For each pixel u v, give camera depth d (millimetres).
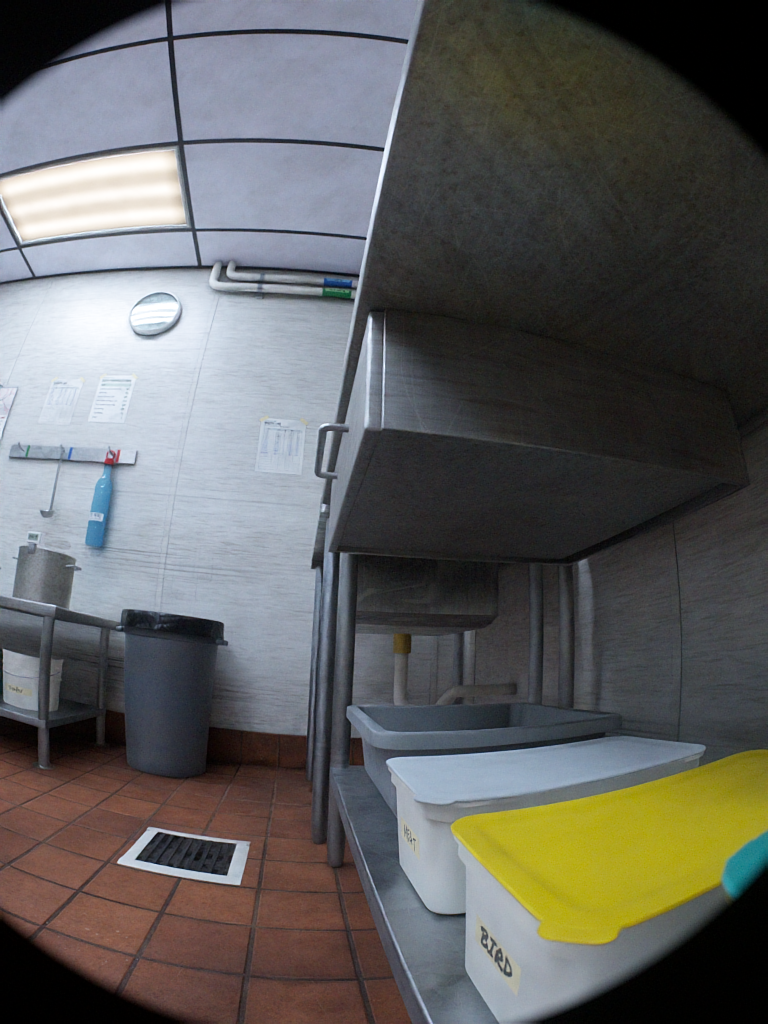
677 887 121
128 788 1199
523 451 501
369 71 1337
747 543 628
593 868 170
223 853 861
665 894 119
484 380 481
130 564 2002
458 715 937
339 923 599
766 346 432
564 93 221
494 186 324
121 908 517
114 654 1874
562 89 218
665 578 854
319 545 1750
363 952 503
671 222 312
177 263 2482
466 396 472
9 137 1330
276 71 1328
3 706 1213
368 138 1695
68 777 1139
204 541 2078
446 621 1294
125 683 1550
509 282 437
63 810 873
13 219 1888
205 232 2263
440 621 1292
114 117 1427
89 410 2190
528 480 579
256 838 990
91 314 2365
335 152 1779
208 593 2014
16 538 1949
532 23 168
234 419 2268
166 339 2362
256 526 2128
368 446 484
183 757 1472
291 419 2303
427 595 1294
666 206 297
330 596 1185
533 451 499
